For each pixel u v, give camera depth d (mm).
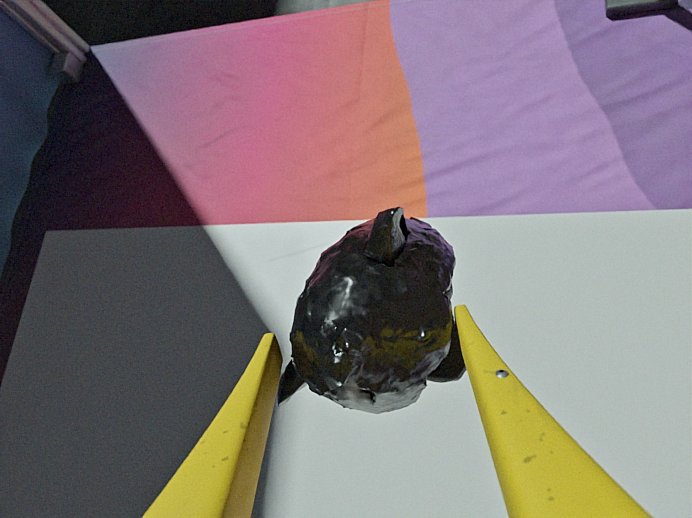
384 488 435
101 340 565
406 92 560
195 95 648
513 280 461
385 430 450
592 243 452
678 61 485
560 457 96
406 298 141
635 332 420
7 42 656
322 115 582
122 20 2047
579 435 407
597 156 477
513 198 487
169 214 597
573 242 457
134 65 698
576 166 480
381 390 139
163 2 2011
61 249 625
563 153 487
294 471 460
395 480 434
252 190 575
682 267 426
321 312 139
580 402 414
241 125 610
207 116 630
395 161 536
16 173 666
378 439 449
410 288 142
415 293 143
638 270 434
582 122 492
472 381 131
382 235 142
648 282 429
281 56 628
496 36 551
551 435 101
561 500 88
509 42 544
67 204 648
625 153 471
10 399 573
